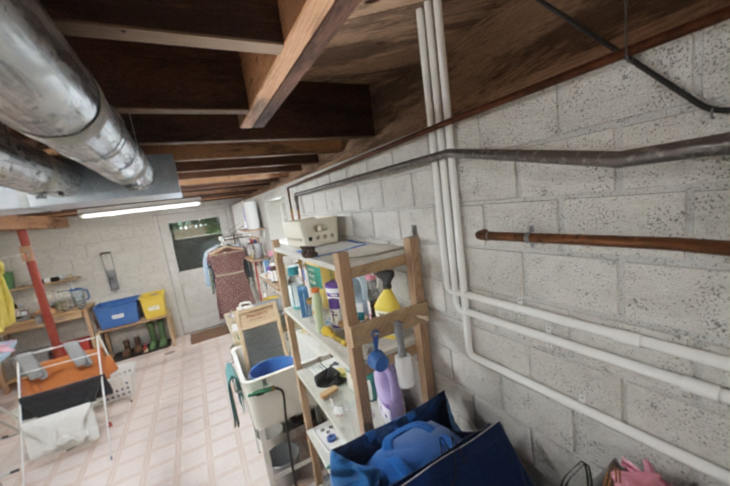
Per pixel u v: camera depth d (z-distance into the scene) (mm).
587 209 631
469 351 972
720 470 516
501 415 939
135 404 3420
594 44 752
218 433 2779
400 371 1041
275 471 2093
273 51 627
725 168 461
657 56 501
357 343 1007
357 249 1207
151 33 516
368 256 1084
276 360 2254
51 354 4373
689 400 552
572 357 720
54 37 348
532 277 763
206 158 1629
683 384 530
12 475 2608
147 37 525
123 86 814
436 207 972
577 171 633
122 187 1315
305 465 2308
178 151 1568
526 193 737
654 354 579
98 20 477
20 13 281
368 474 816
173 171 1396
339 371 1678
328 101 1499
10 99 353
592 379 685
